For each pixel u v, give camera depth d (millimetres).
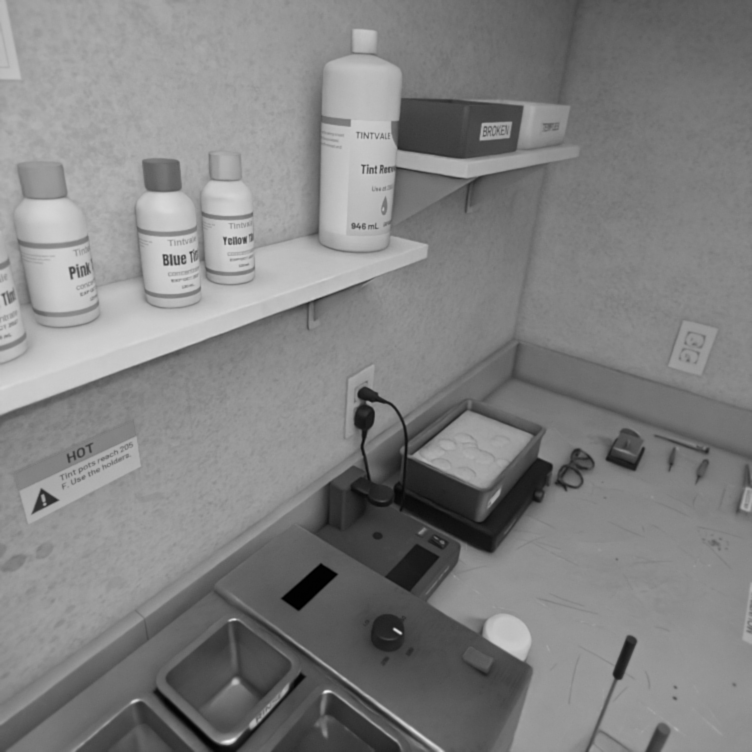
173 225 457
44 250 410
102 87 475
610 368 1379
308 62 645
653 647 809
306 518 911
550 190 1331
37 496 543
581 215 1310
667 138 1162
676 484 1152
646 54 1135
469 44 898
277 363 767
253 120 609
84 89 464
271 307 531
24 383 367
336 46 672
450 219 1028
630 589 901
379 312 934
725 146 1110
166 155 541
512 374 1527
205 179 584
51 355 399
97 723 513
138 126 510
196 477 711
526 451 1008
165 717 522
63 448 551
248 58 580
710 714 726
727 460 1240
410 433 1126
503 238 1249
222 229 523
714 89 1091
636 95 1169
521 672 595
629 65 1158
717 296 1203
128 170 515
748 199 1117
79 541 600
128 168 515
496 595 874
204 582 754
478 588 884
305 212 718
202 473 717
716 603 887
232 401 720
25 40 420
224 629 616
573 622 838
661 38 1113
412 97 822
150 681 572
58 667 622
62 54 443
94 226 506
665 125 1156
